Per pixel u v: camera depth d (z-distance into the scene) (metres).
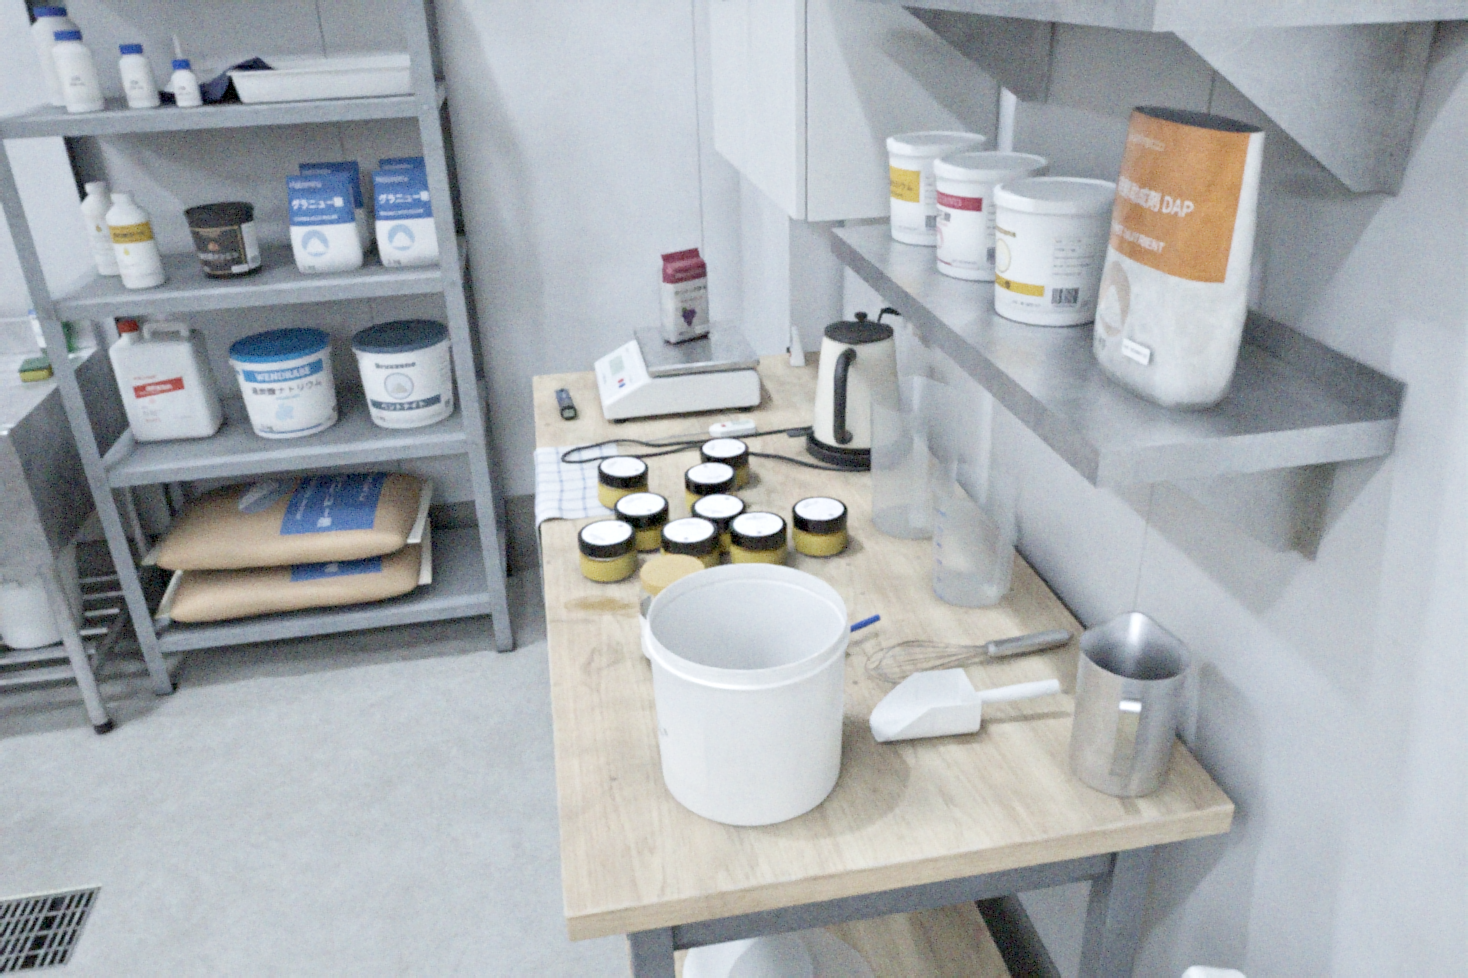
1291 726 1.094
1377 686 0.968
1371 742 0.983
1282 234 1.029
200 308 2.489
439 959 2.091
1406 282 0.886
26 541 2.490
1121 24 0.771
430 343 2.746
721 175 3.061
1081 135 1.383
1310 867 1.088
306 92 2.413
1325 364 0.986
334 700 2.844
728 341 2.223
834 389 1.827
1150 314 0.927
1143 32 1.221
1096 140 1.348
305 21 2.714
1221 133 0.839
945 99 1.599
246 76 2.369
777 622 1.259
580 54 2.862
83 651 2.651
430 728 2.728
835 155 1.605
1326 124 0.872
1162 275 0.910
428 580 2.936
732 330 2.288
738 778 1.113
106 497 2.632
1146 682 1.091
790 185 1.637
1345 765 1.021
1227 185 0.846
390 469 3.252
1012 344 1.108
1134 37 1.240
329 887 2.263
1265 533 1.038
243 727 2.753
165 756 2.659
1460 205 0.826
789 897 1.087
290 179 2.554
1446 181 0.836
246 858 2.344
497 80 2.852
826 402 1.924
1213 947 1.280
